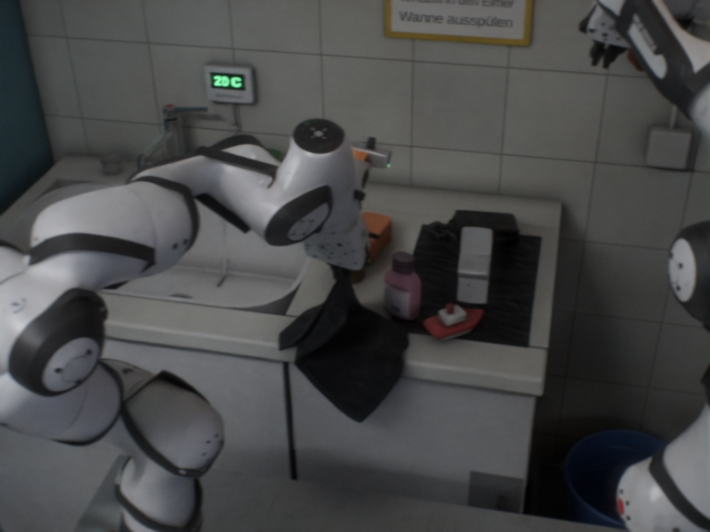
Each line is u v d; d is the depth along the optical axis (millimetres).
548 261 1881
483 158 2072
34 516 2158
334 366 1656
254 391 1780
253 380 1765
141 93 2180
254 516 1591
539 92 1960
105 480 1665
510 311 1742
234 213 1318
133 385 1286
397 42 1971
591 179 2041
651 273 2134
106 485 1656
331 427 1786
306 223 1274
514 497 1777
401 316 1721
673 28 1061
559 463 2511
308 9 1976
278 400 1779
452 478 1787
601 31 1373
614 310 2210
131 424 1247
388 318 1732
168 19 2061
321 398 1751
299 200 1251
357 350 1645
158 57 2118
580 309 2230
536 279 1828
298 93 2088
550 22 1875
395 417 1735
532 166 2056
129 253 1032
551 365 2340
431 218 2028
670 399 2314
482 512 1589
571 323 2258
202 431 1242
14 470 2081
